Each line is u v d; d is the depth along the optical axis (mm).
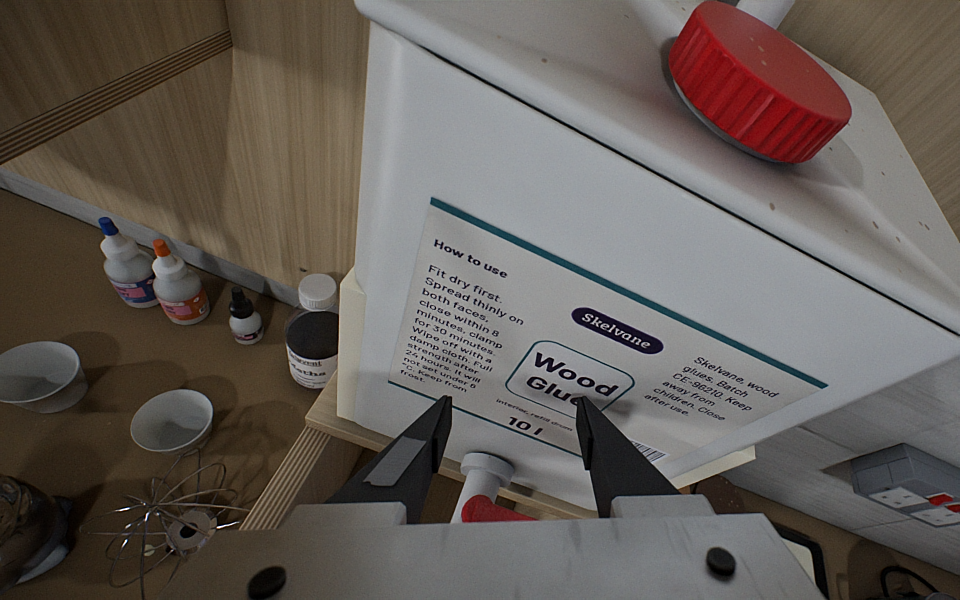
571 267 141
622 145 110
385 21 100
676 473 244
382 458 139
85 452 451
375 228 150
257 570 85
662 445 220
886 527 752
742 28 133
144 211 498
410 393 238
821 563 711
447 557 91
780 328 143
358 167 386
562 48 119
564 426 227
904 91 259
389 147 124
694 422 197
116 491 444
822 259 123
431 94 108
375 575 86
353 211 428
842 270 124
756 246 121
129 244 481
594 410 181
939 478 539
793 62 135
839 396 162
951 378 453
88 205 544
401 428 279
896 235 142
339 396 267
